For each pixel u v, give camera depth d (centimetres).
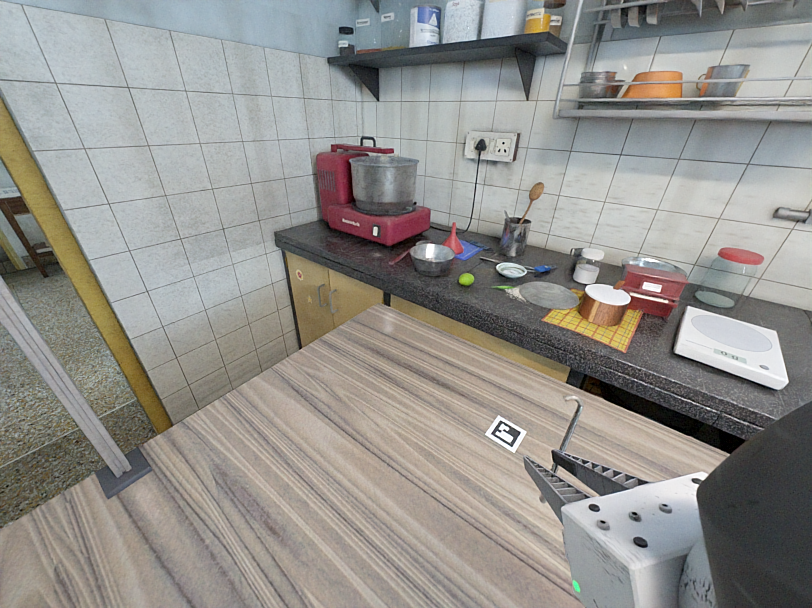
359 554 43.6
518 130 116.9
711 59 82.6
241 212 125.6
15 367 180.3
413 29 108.6
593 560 17.5
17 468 130.0
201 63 100.5
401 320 93.4
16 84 74.6
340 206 132.7
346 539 45.1
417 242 127.1
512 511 48.7
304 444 57.9
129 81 89.2
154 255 107.3
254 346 151.0
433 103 132.7
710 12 80.3
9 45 72.2
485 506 49.3
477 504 49.5
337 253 118.7
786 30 74.1
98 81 84.6
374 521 47.2
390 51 113.0
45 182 87.6
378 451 57.0
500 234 136.6
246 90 113.0
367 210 123.8
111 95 87.3
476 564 42.9
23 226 281.3
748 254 84.4
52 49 77.1
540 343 78.9
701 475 21.4
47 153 81.7
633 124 96.8
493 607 39.1
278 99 122.8
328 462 55.0
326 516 47.6
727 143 86.5
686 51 84.7
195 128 104.8
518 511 48.7
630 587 15.2
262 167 126.4
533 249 126.3
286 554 43.4
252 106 116.3
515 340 83.0
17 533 44.9
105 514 47.3
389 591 40.3
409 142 146.7
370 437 59.4
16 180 83.5
